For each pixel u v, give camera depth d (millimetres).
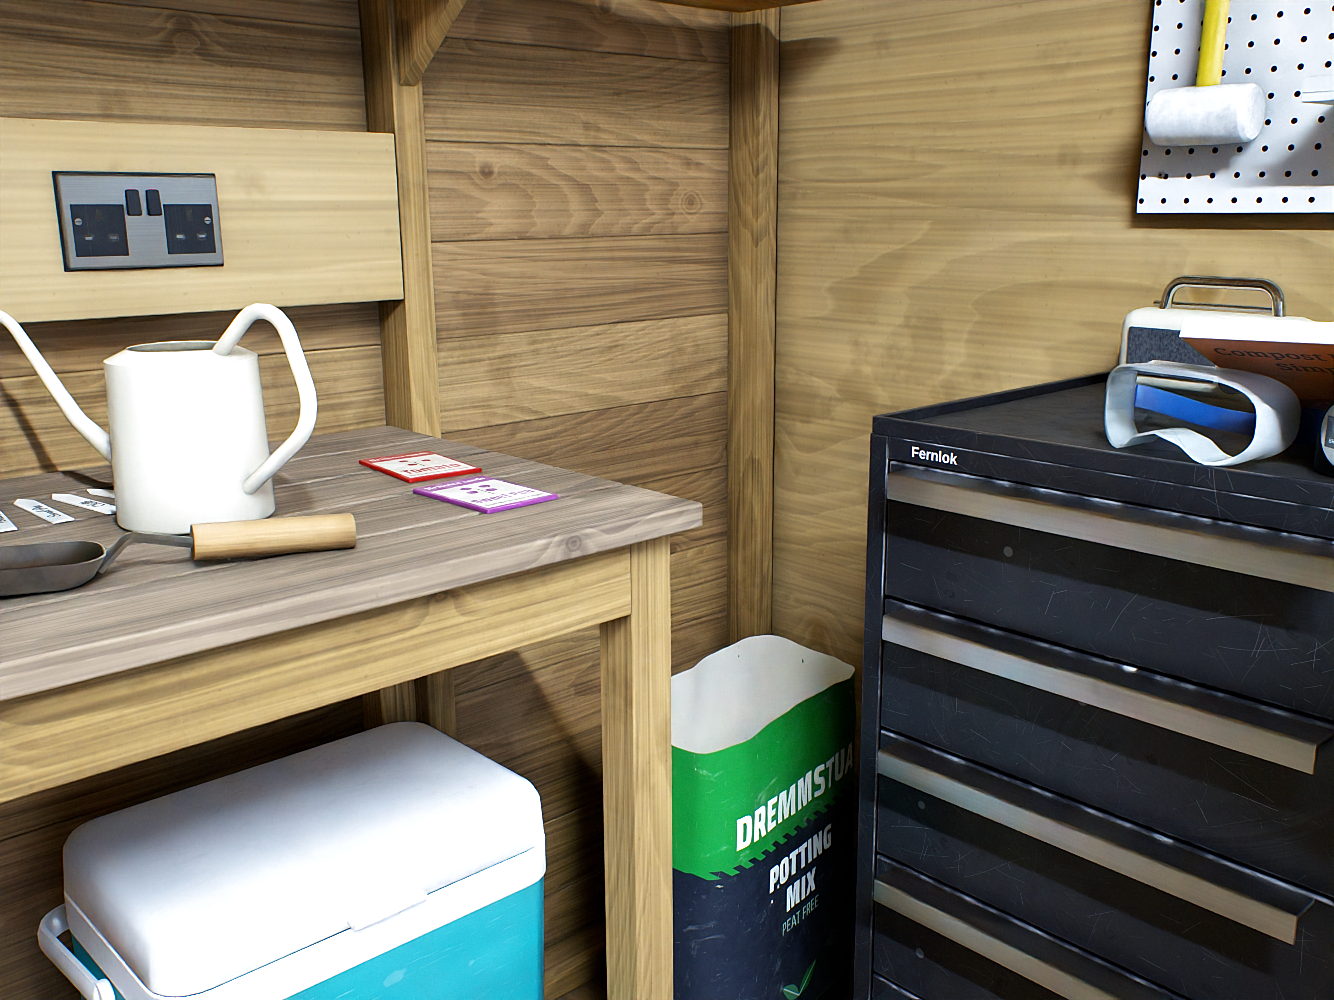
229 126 1312
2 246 1130
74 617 776
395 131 1373
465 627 934
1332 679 905
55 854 1318
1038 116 1479
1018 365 1553
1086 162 1445
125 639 743
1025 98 1488
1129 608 1012
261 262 1294
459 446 1300
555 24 1564
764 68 1736
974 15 1520
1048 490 1049
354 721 1537
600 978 1813
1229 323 942
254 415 986
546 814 1780
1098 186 1439
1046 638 1074
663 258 1752
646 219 1719
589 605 1015
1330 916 935
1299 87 1246
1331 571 860
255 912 987
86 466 1272
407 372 1439
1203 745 985
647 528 1017
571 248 1640
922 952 1239
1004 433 1139
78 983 1067
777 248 1813
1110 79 1408
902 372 1685
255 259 1289
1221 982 1009
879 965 1285
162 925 965
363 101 1408
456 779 1197
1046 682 1041
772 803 1500
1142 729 1022
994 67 1511
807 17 1705
